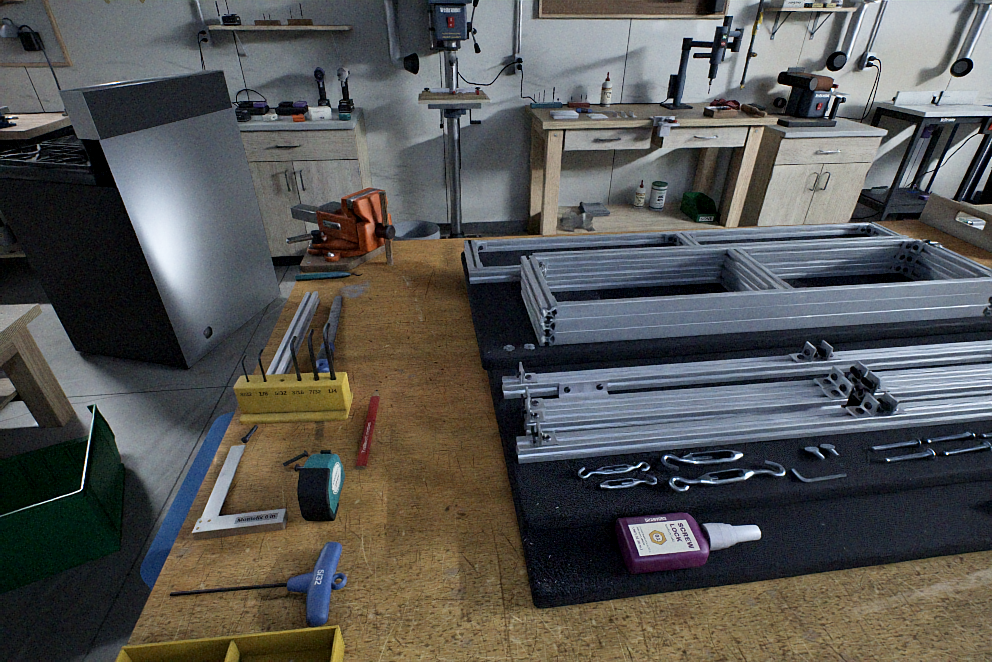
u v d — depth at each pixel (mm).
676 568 561
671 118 2967
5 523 1415
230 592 569
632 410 727
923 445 699
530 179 3663
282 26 2892
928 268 1044
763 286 914
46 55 2887
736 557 582
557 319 833
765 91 3606
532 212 3756
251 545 619
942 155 3953
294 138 2926
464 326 1048
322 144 2960
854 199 3550
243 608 554
